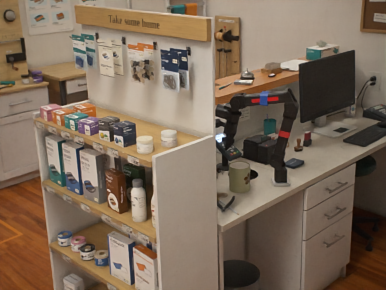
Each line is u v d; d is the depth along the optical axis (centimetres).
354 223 358.8
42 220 397.9
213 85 205.0
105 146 210.4
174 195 202.8
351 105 359.2
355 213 395.7
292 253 285.8
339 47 389.7
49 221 263.4
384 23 362.1
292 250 285.2
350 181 298.1
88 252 249.1
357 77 385.8
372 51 373.4
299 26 408.4
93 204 231.2
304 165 286.6
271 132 328.0
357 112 372.1
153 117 234.2
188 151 203.1
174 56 200.2
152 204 207.6
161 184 196.8
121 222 216.0
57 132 255.7
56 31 490.8
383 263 335.1
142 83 233.6
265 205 246.3
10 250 360.5
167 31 210.6
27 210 413.8
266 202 246.9
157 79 226.0
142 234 207.3
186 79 206.4
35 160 461.7
